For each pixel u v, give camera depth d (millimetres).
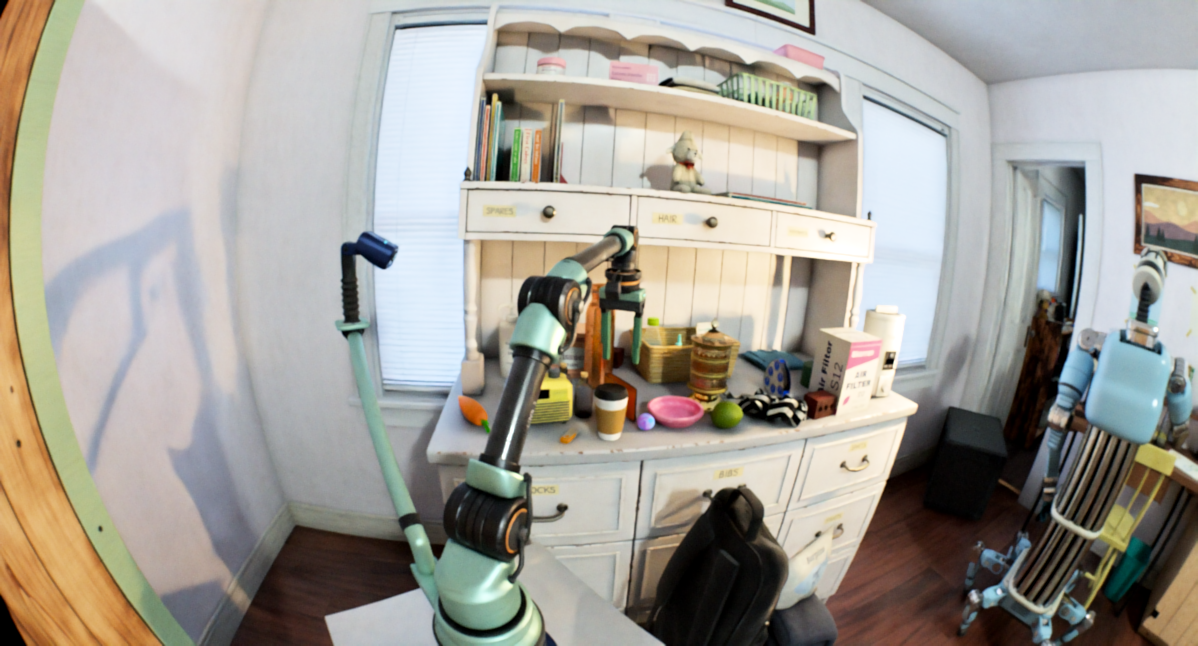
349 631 391
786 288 1394
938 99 1508
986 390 1939
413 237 1229
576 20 951
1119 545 429
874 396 1012
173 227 685
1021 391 2089
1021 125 1446
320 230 1129
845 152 1175
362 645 374
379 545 1335
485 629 318
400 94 1116
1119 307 909
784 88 1127
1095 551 734
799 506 920
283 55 940
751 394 1041
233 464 946
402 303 1255
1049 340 1856
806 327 1431
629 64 1000
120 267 465
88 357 336
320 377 1220
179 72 539
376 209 1177
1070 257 2323
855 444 919
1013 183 1676
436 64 1114
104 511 139
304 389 1212
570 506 771
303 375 1202
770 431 833
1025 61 1150
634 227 726
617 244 662
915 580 1152
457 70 1137
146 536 408
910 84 1454
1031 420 1946
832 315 1285
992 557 895
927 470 1980
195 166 746
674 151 1047
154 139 522
